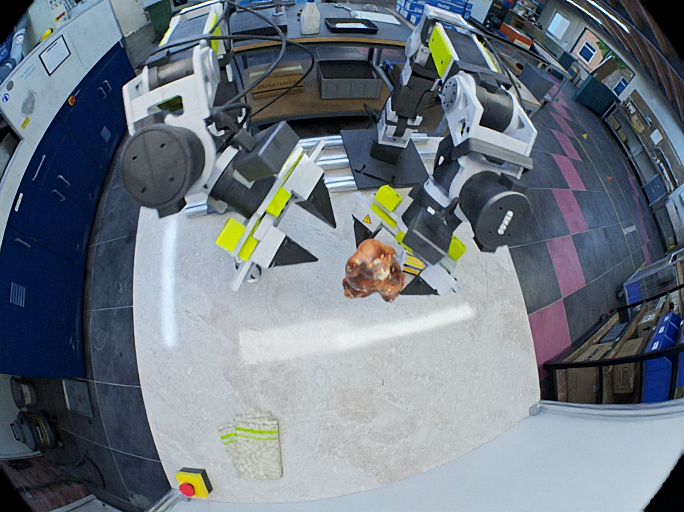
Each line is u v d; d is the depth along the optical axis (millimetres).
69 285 957
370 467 449
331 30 911
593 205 1853
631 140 2694
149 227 600
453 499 297
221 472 409
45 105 503
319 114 1446
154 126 118
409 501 339
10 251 437
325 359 533
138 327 507
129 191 132
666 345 327
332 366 529
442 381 531
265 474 397
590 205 1838
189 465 401
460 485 337
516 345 569
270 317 554
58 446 605
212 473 404
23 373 373
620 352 701
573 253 1567
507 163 200
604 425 222
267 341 536
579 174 1995
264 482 414
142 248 577
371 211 335
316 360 531
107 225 1321
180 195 147
